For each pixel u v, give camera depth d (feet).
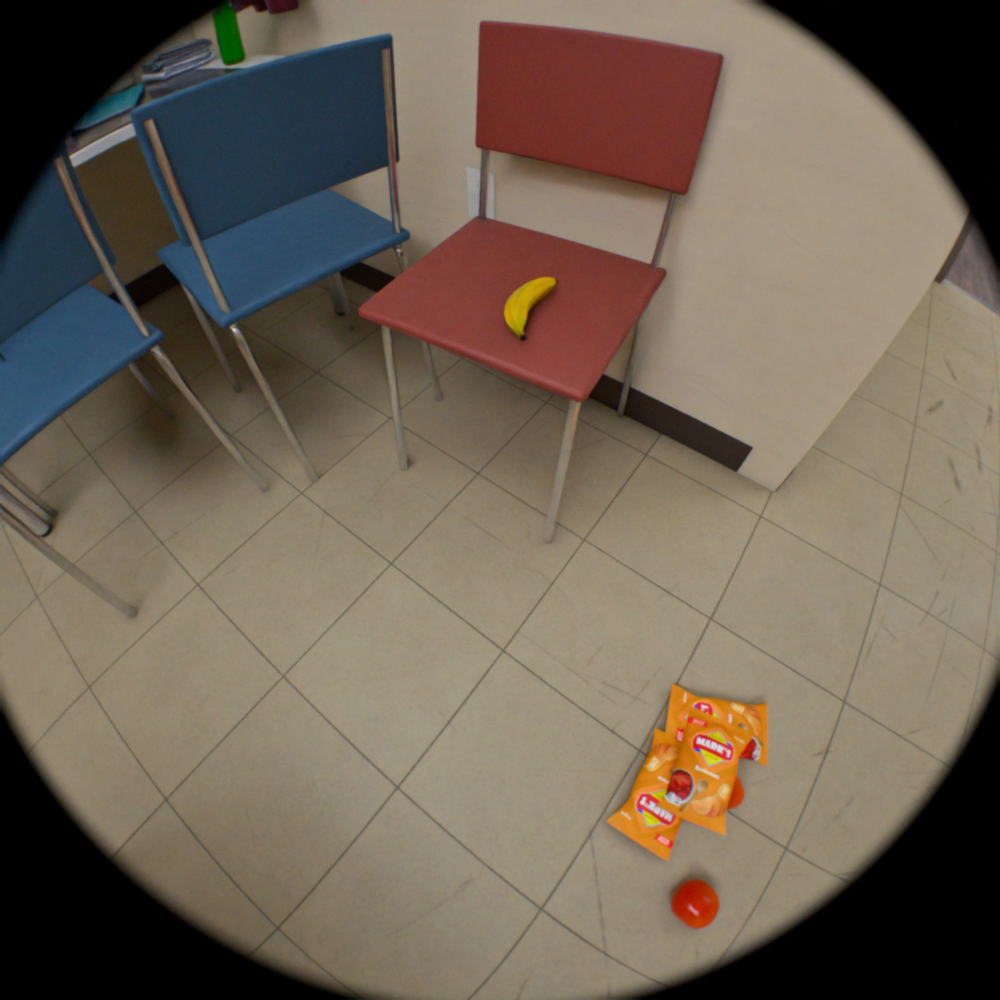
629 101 2.287
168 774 2.529
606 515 3.576
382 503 3.652
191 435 4.078
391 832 2.408
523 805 2.491
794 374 2.943
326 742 2.678
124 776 2.496
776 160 2.205
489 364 2.393
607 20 2.190
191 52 3.291
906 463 3.846
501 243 3.022
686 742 2.478
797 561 3.330
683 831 2.386
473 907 2.196
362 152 2.533
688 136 2.262
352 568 3.336
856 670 2.855
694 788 2.265
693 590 3.220
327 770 2.589
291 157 2.274
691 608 3.146
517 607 3.165
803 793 2.455
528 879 2.275
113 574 3.288
